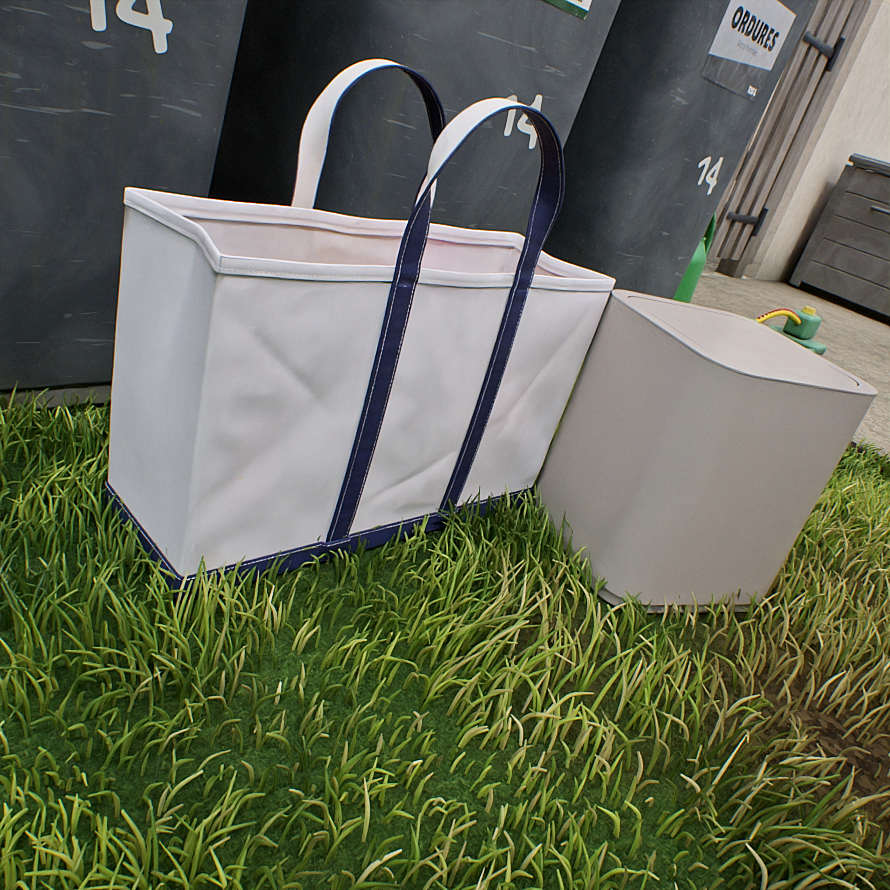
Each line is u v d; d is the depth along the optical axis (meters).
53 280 0.739
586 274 0.827
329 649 0.602
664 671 0.676
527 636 0.706
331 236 0.719
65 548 0.619
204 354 0.520
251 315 0.522
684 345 0.708
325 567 0.712
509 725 0.577
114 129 0.705
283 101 0.990
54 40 0.635
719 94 1.324
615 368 0.798
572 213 1.364
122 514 0.666
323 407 0.616
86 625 0.539
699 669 0.652
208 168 0.796
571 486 0.850
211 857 0.441
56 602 0.541
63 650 0.542
